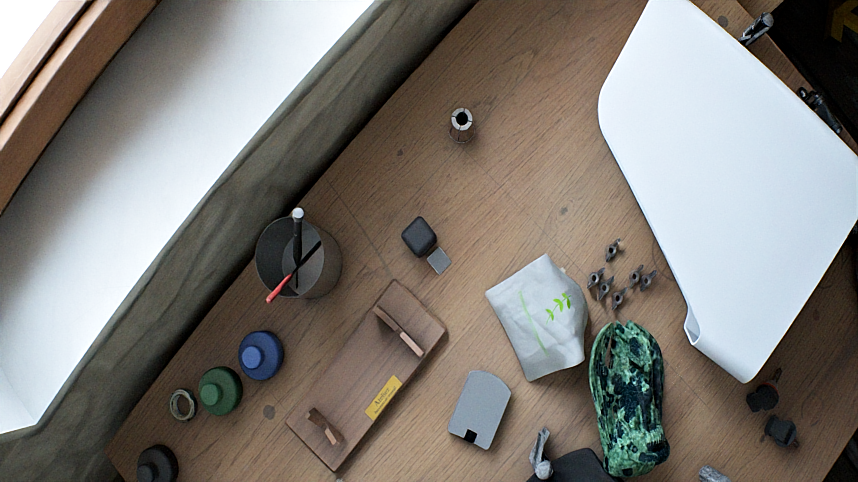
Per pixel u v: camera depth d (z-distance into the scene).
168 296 0.598
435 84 0.694
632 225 0.668
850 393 0.634
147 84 0.555
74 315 0.539
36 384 0.535
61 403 0.557
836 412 0.633
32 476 0.582
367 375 0.657
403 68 0.734
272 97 0.546
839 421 0.632
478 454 0.655
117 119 0.554
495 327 0.666
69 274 0.543
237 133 0.545
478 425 0.644
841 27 1.482
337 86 0.594
